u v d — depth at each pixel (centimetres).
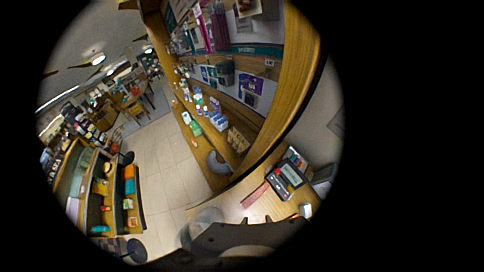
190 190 96.2
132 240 45.9
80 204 26.3
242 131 52.8
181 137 165.1
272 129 10.0
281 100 7.1
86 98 393.1
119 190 93.4
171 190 101.2
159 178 117.9
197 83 103.1
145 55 690.3
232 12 19.2
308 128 16.0
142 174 128.6
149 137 191.1
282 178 18.6
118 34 163.6
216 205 22.5
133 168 121.5
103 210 44.5
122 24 127.2
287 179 16.7
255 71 30.0
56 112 154.3
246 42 24.9
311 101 12.9
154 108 278.1
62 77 102.1
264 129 11.6
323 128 10.2
